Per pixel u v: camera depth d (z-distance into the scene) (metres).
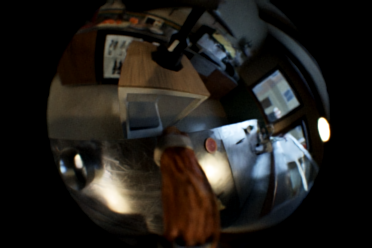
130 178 0.119
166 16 0.623
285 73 1.075
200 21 0.797
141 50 0.338
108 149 0.117
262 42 1.110
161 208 0.114
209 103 2.324
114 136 0.749
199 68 1.203
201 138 0.284
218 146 0.317
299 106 0.883
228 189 0.241
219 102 2.793
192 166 0.064
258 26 0.701
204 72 1.309
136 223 0.059
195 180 0.051
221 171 0.266
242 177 0.316
